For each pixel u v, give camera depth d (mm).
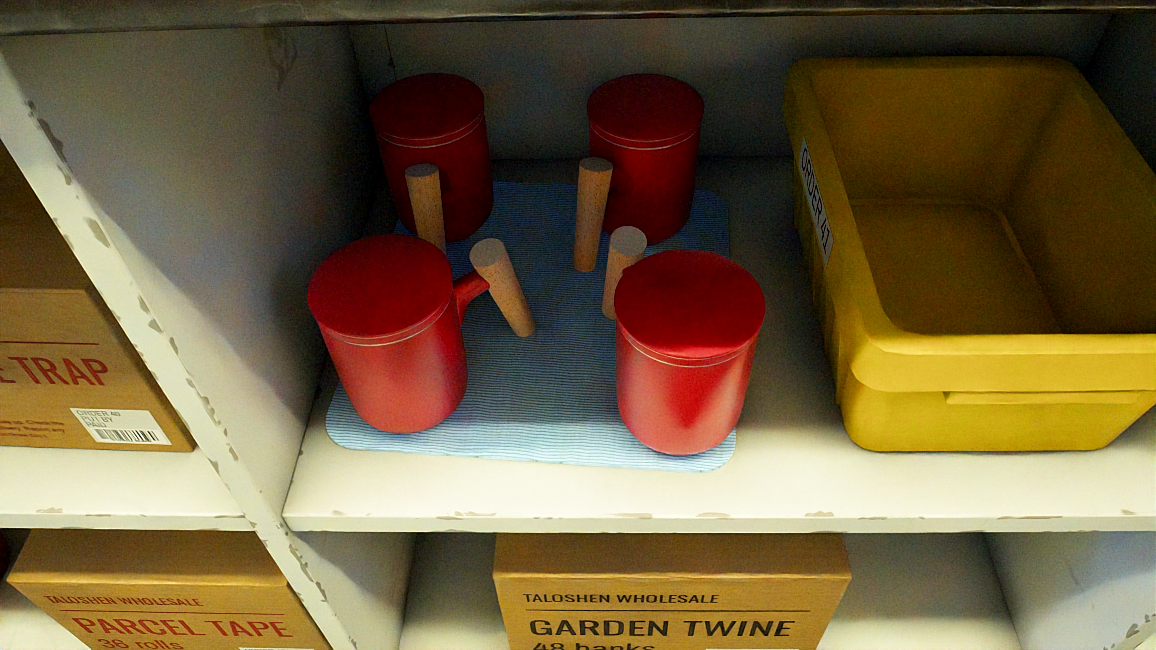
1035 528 524
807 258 650
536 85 717
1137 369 443
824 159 549
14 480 554
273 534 539
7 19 252
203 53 431
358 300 485
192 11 250
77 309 458
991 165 683
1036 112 640
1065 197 605
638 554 656
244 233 481
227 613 712
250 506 512
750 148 762
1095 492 522
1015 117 651
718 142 758
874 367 453
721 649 748
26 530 933
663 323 466
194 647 775
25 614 866
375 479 546
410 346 488
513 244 692
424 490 540
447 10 249
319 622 646
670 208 645
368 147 736
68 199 331
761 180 743
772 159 763
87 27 256
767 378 592
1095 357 437
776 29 674
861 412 520
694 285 484
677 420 500
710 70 703
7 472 558
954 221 691
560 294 651
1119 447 544
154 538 700
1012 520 517
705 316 468
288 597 684
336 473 550
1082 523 519
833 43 682
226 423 456
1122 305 538
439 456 557
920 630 827
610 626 714
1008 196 684
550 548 662
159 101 388
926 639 820
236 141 470
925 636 822
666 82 632
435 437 564
